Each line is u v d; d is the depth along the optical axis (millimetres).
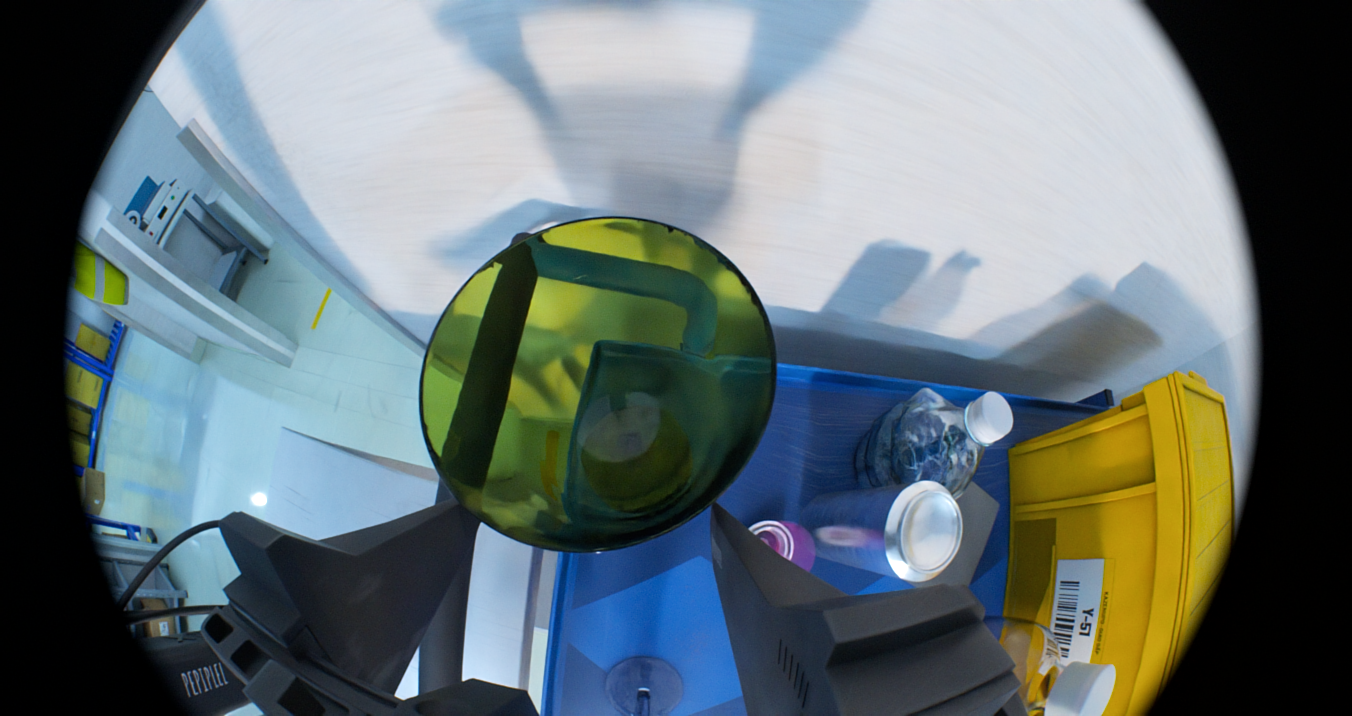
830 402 330
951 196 182
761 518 293
